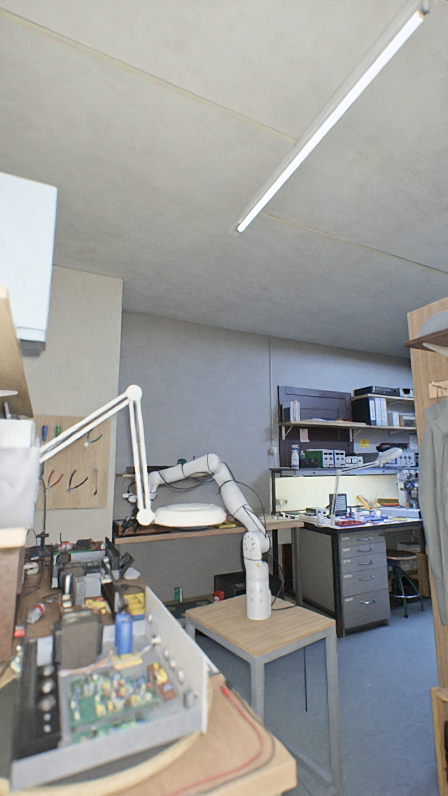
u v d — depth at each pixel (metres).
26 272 0.762
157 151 1.697
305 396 4.246
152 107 1.486
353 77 1.338
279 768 0.639
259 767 0.636
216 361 3.840
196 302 3.302
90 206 2.059
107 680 0.785
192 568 3.417
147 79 1.365
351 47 1.274
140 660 0.875
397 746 1.752
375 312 3.540
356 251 2.511
